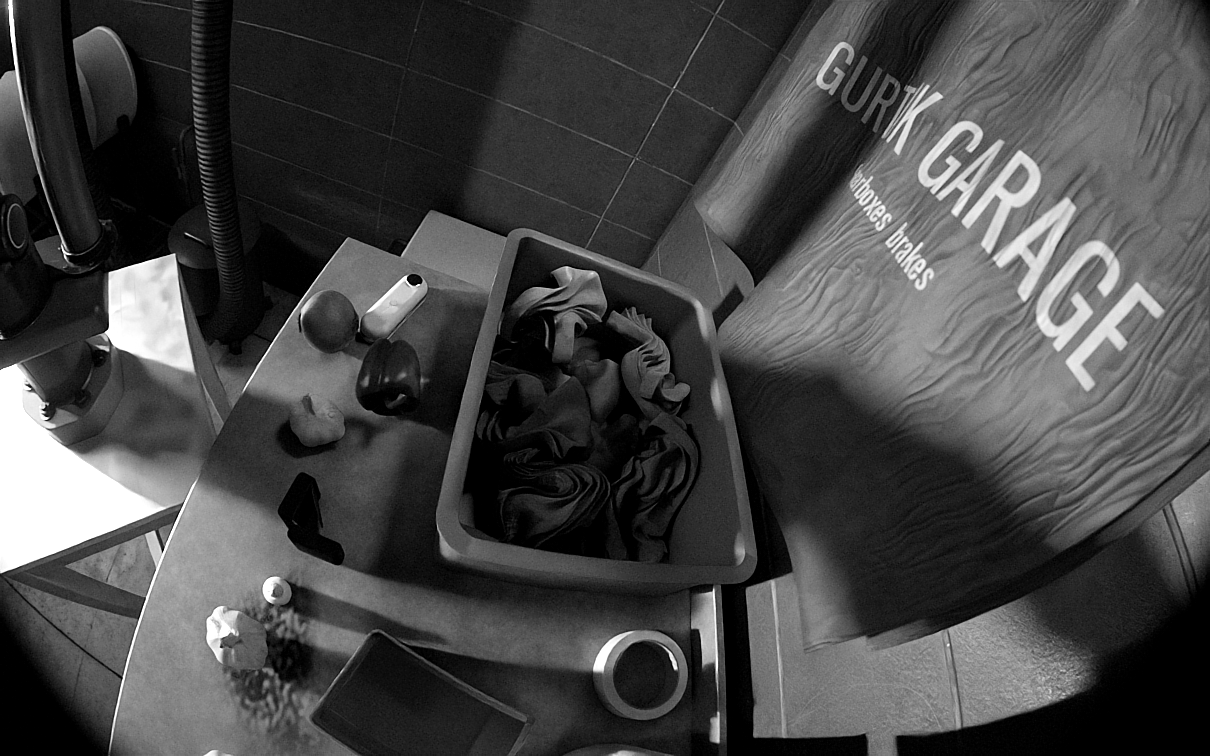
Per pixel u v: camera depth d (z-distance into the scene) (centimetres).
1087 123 10.5
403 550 37.0
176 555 24.4
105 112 70.4
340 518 36.1
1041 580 10.9
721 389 51.2
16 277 16.8
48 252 23.3
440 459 45.9
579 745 28.5
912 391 18.2
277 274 136.6
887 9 27.4
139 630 17.3
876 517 18.3
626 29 84.0
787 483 24.0
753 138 42.0
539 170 107.9
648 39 85.2
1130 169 8.8
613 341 69.0
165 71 83.2
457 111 97.9
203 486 30.3
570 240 121.7
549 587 39.5
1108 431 8.7
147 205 116.2
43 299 21.3
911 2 25.4
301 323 43.7
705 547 41.7
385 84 92.9
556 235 120.8
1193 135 5.6
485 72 91.4
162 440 34.9
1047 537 9.2
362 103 96.0
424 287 58.8
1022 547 10.0
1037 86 14.0
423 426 47.7
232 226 79.8
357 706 23.8
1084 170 10.8
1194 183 5.9
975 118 17.7
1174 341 6.6
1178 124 6.2
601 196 112.0
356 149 104.6
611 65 89.6
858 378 21.2
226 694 18.5
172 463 34.1
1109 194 9.9
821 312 24.9
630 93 93.7
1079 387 10.7
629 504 47.4
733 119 95.8
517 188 111.6
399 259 63.5
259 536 30.6
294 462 37.5
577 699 32.3
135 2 66.2
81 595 22.7
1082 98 10.6
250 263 105.6
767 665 34.5
